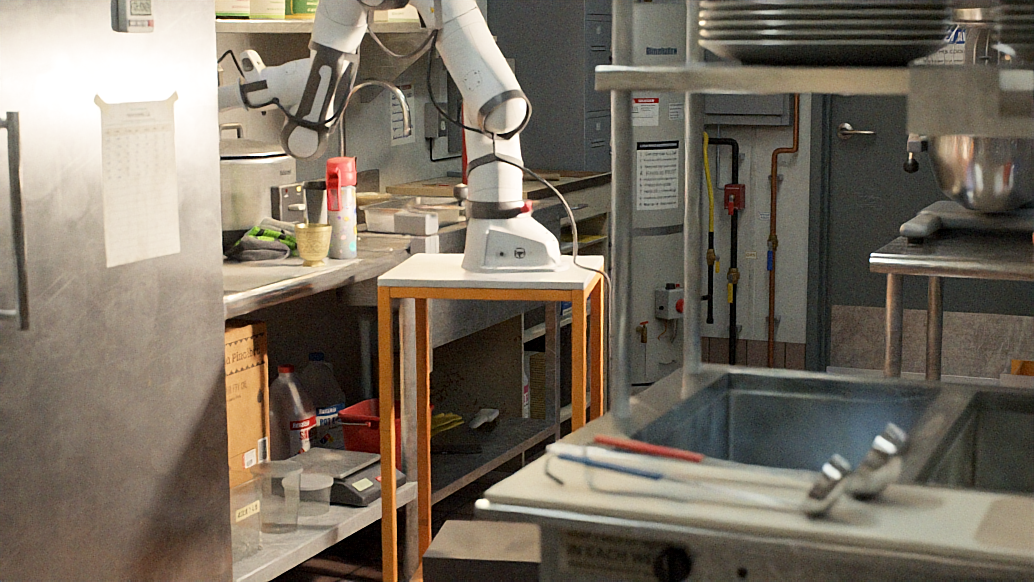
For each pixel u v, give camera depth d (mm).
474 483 5130
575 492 1740
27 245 2622
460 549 3428
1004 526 1605
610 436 1981
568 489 1751
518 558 3367
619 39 2006
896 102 6435
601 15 5957
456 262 3469
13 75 2568
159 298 2960
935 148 3968
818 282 6554
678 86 1966
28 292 2541
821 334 6638
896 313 3824
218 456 3165
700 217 2318
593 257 3539
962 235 4120
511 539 3495
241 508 3443
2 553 2606
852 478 1684
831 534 1599
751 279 6665
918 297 6508
